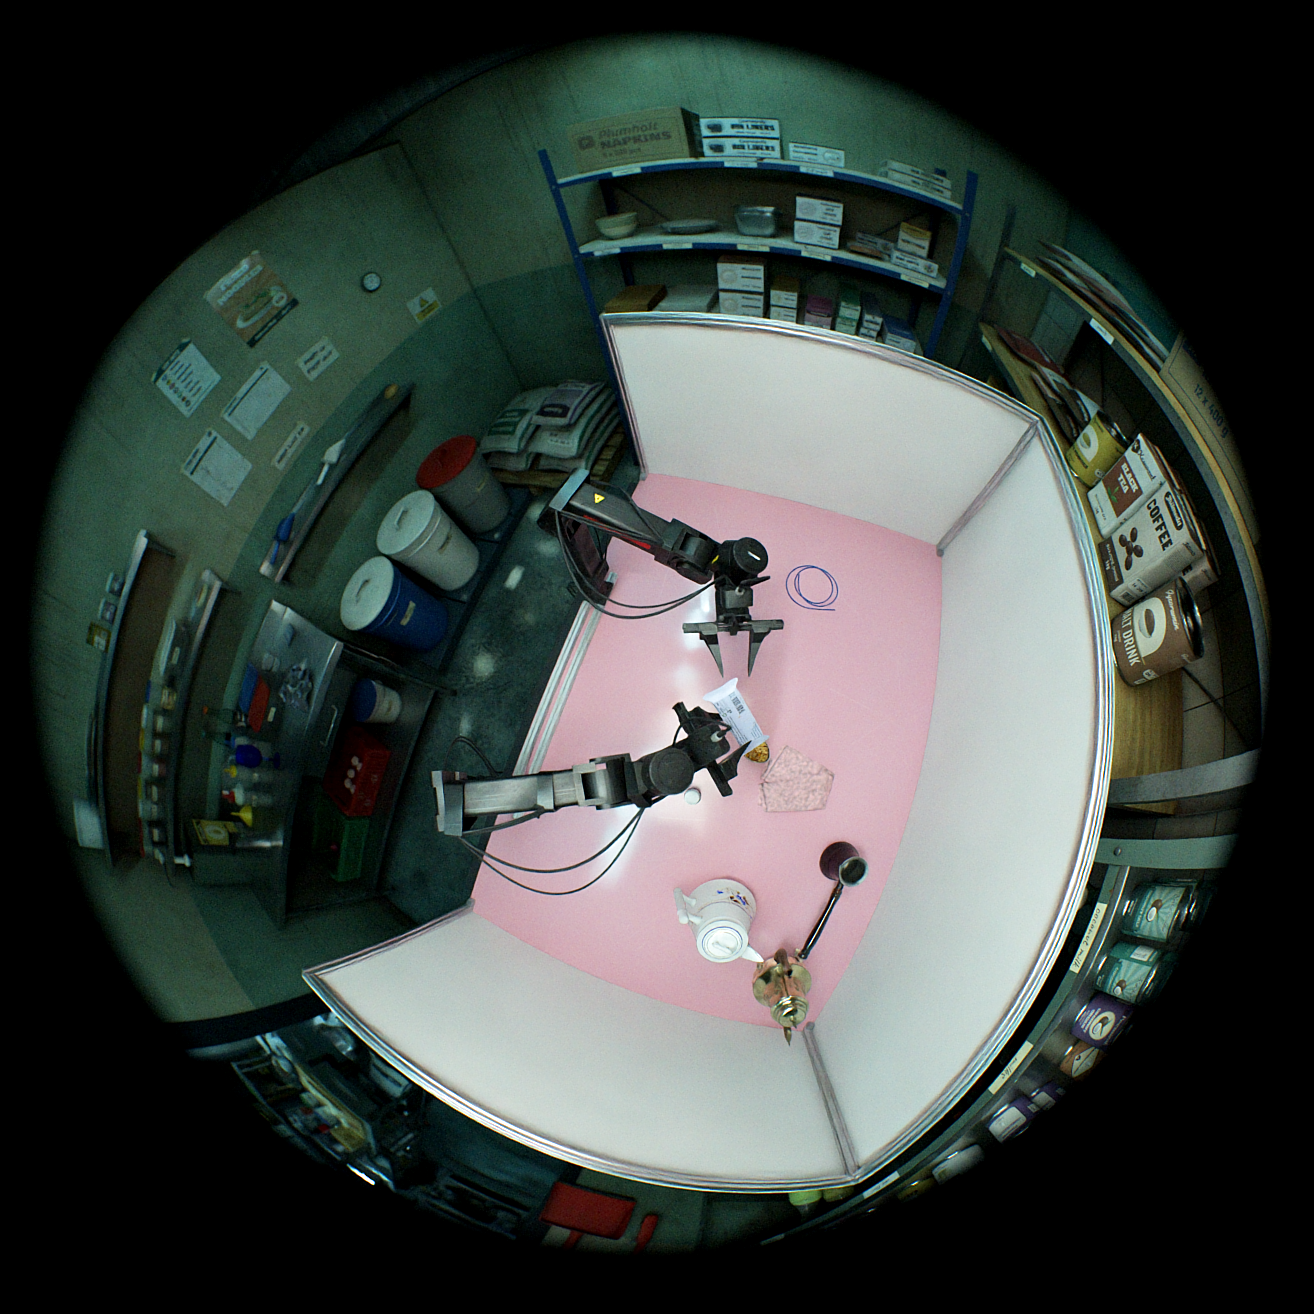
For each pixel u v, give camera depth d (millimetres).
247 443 755
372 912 1310
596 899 753
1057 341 461
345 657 1129
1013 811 361
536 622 1894
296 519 1097
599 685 927
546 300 1467
